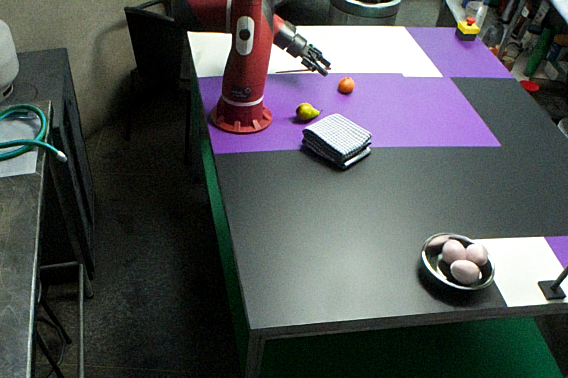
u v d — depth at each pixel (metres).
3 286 1.080
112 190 2.598
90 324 2.150
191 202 2.551
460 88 1.800
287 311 1.216
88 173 2.356
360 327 1.263
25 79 1.776
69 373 2.025
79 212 1.930
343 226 1.372
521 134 1.653
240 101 1.523
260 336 1.246
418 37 2.018
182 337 2.120
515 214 1.426
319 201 1.424
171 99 3.068
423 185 1.478
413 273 1.289
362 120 1.652
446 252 1.273
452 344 1.843
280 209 1.402
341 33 2.008
